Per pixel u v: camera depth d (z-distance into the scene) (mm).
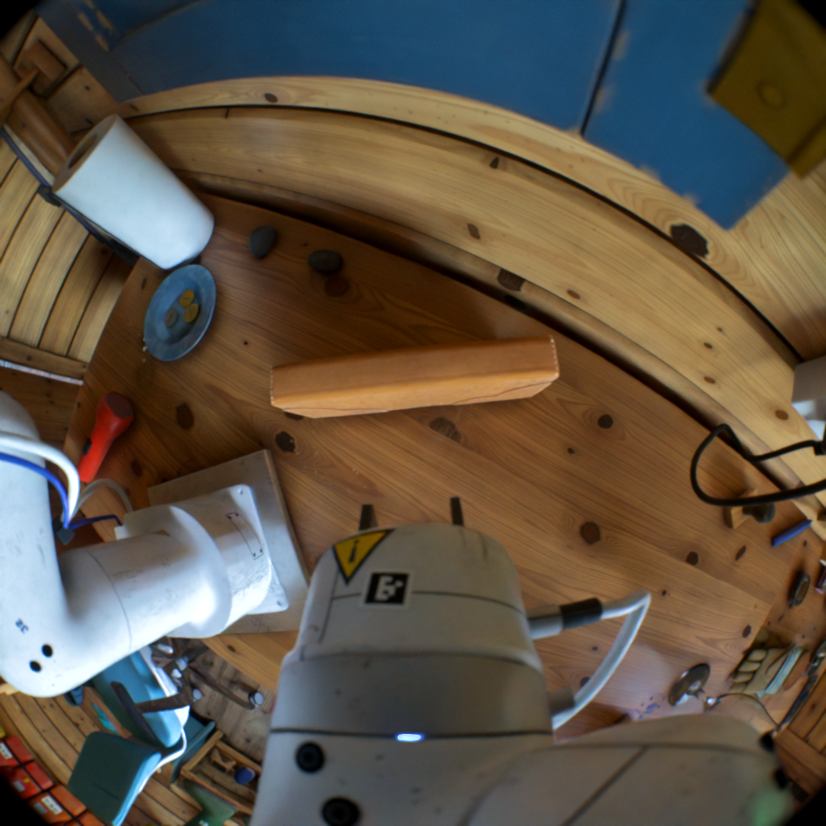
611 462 305
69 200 175
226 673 1126
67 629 89
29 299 539
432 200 255
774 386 185
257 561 282
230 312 354
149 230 282
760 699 261
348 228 373
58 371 750
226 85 170
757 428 252
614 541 296
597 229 190
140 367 360
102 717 672
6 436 67
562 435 312
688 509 291
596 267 228
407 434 324
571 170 156
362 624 84
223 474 320
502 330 328
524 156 164
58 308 670
